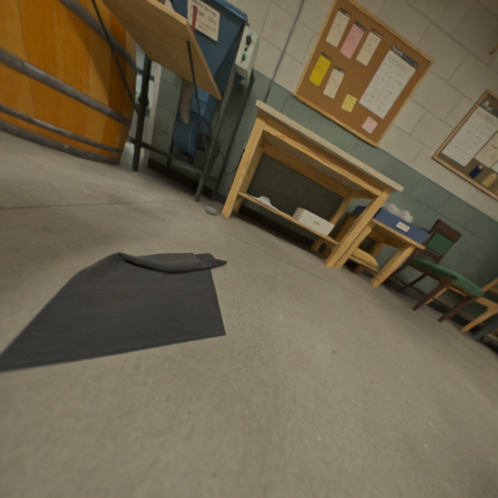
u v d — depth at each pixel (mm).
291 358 338
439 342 915
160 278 362
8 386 154
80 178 638
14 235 295
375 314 832
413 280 1898
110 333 227
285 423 231
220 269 520
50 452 136
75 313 229
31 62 613
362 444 254
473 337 1497
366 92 1245
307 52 1188
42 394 159
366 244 1757
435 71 1183
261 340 343
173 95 1343
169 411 189
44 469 129
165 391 203
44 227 342
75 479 131
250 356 299
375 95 1249
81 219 421
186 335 275
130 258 345
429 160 1407
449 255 1744
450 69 1174
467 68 1166
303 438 226
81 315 230
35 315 209
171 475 153
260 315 413
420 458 277
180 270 402
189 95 968
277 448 204
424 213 1587
